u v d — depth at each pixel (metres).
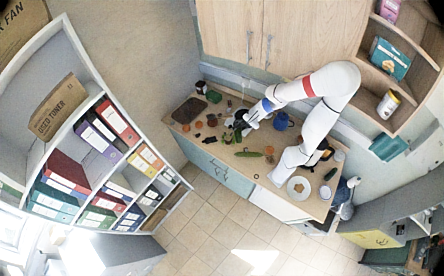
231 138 0.981
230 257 1.304
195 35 1.025
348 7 0.196
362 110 0.428
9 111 0.196
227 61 1.075
